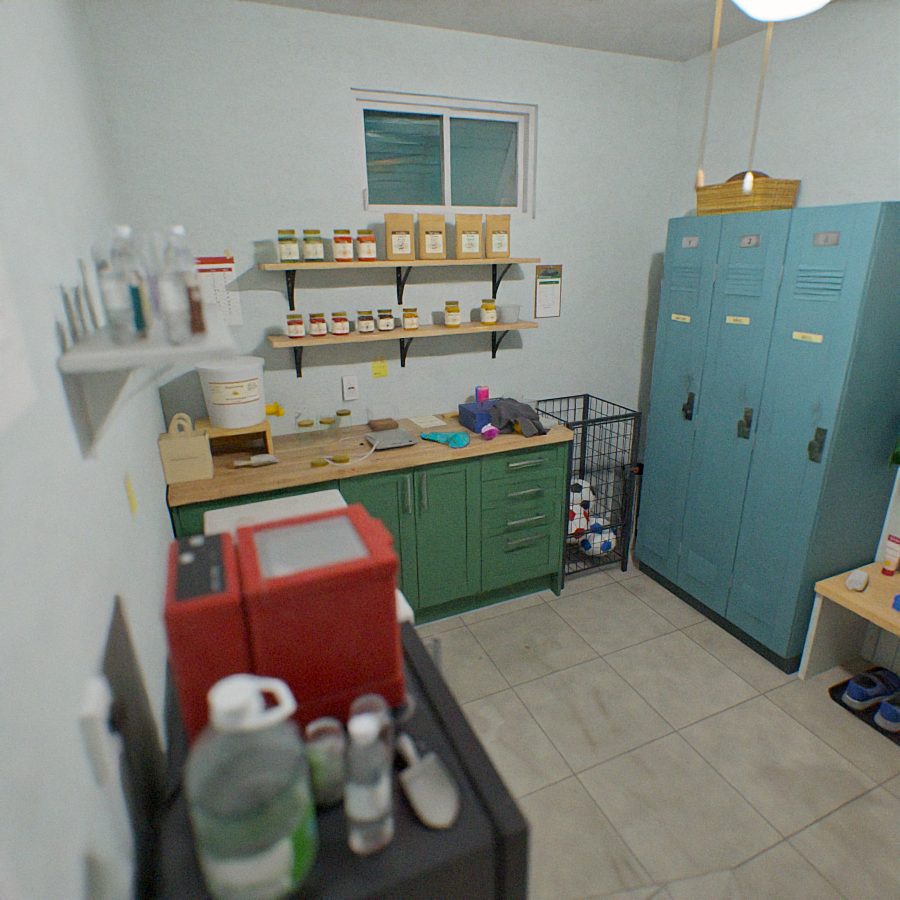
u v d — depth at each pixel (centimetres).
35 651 61.1
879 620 200.4
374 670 101.8
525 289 292.3
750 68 256.9
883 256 183.6
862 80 216.3
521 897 90.8
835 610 227.9
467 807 88.8
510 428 265.1
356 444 246.9
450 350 285.7
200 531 210.4
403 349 275.1
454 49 244.8
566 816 179.9
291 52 221.5
